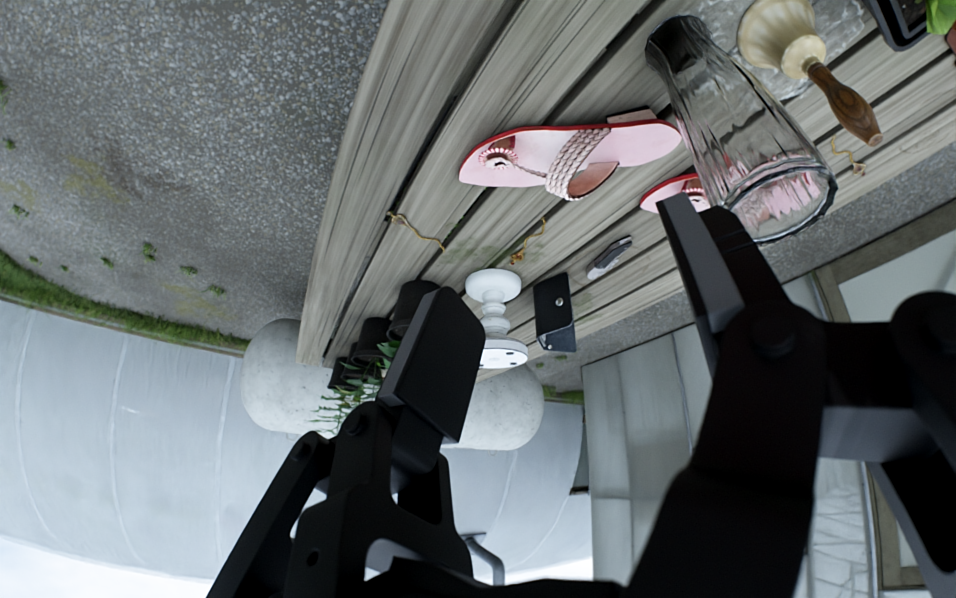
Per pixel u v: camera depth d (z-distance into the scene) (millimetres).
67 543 2696
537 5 246
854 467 1465
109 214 1533
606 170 369
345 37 901
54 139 1016
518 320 848
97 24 675
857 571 1230
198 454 3130
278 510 64
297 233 1805
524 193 464
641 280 664
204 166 1323
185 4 714
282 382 1921
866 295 1613
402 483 75
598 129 333
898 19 137
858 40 204
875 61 215
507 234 548
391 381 77
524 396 2637
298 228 1766
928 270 1266
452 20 261
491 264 652
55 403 2448
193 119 1098
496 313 638
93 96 900
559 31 267
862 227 1506
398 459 71
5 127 872
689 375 2750
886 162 322
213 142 1213
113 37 732
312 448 74
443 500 70
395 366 81
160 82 928
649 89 310
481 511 4596
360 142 386
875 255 1577
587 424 3683
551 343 722
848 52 223
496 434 2553
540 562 5861
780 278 2103
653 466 2835
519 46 283
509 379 2653
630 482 3000
